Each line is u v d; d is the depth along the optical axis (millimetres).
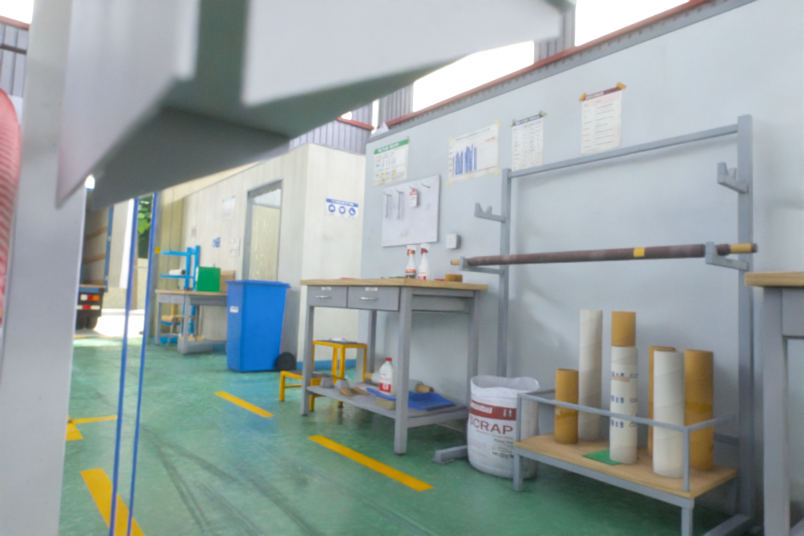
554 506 1989
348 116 11249
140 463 2293
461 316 3153
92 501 1863
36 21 1066
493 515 1881
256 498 1951
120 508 1812
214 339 7250
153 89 257
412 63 326
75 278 1097
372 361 3675
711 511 2002
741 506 1866
